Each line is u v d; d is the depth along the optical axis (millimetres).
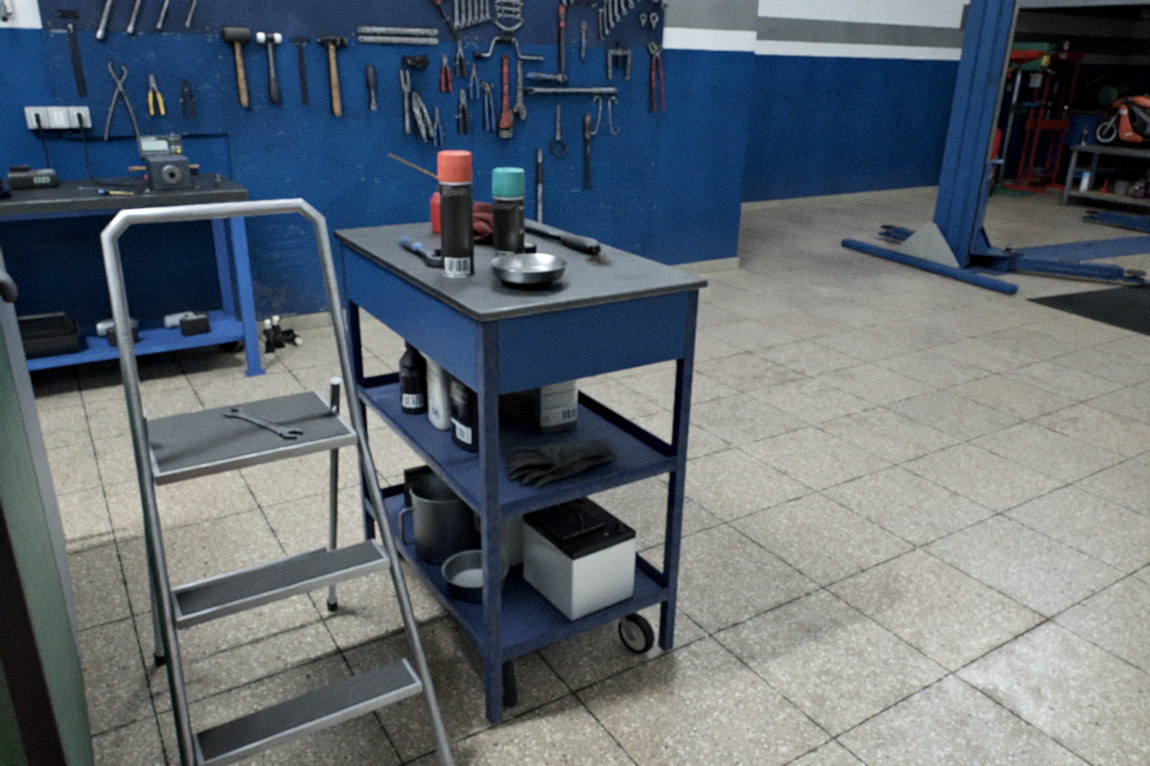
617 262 1838
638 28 4839
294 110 3996
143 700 1862
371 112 4189
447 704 1871
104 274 3802
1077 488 2900
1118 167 10528
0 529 863
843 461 3056
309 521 2585
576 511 1890
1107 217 7721
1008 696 1935
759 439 3218
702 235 5599
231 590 1500
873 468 3009
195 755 1433
